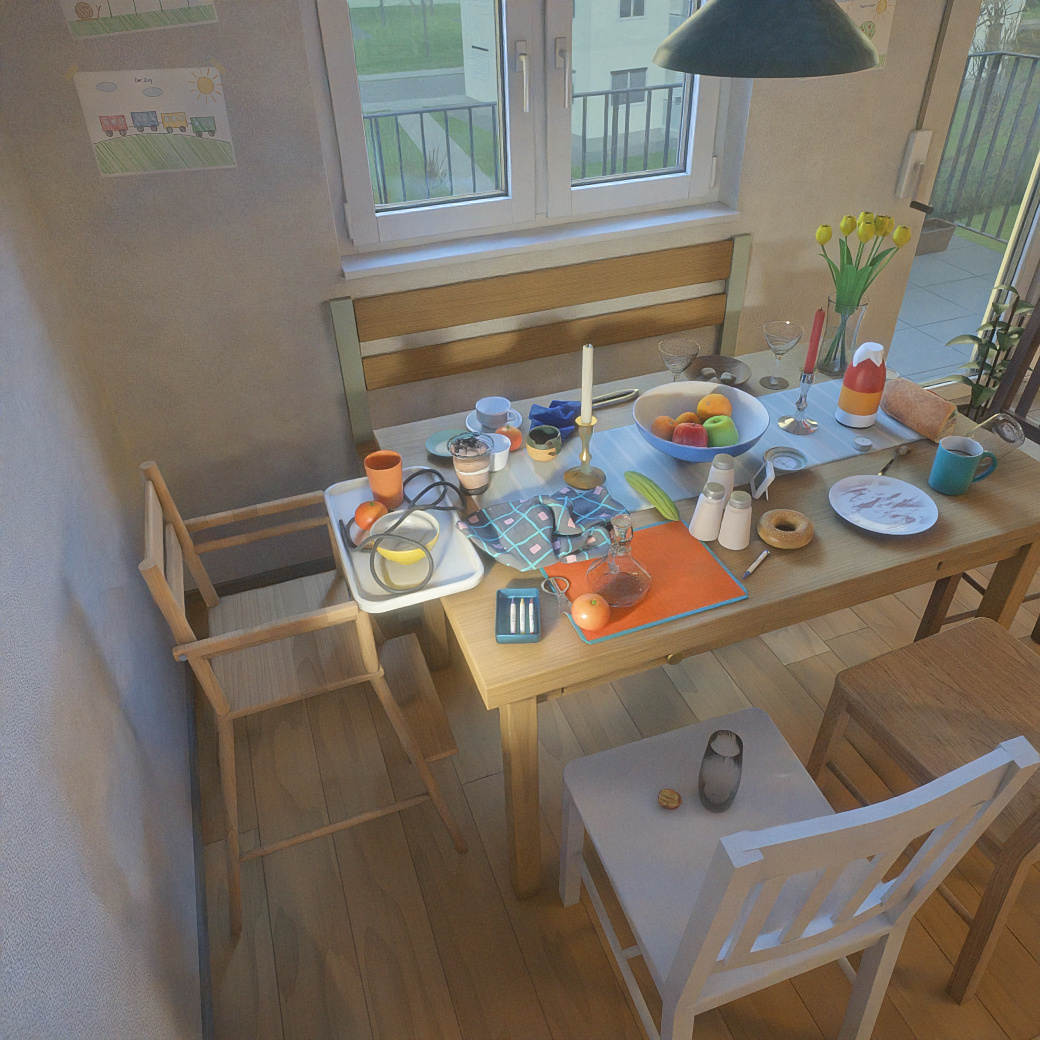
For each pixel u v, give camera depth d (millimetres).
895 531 1534
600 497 1643
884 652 2308
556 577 1462
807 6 1179
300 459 2415
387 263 2163
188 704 2164
